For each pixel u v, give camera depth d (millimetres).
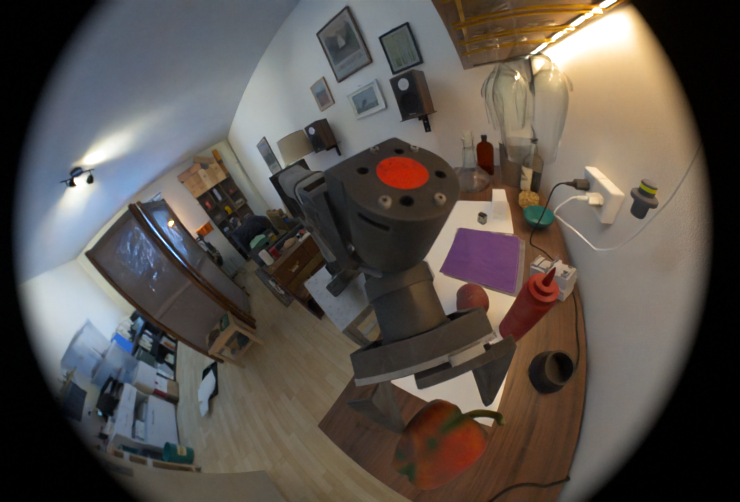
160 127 876
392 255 88
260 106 1515
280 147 1261
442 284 394
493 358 67
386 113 967
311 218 153
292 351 1233
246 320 1498
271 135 1776
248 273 2724
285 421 726
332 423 213
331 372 1000
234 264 3050
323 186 166
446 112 768
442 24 436
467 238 471
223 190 2637
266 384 1001
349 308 525
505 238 403
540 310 139
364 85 880
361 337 539
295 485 328
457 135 821
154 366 882
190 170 2062
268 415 768
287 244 1249
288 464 454
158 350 1252
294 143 1241
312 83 1047
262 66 1097
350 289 591
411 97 669
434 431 75
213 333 1073
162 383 801
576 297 188
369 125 1094
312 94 1123
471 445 54
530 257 323
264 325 1583
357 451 159
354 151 1329
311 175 229
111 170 597
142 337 1063
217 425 655
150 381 656
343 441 179
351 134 1227
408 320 102
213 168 2401
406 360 86
